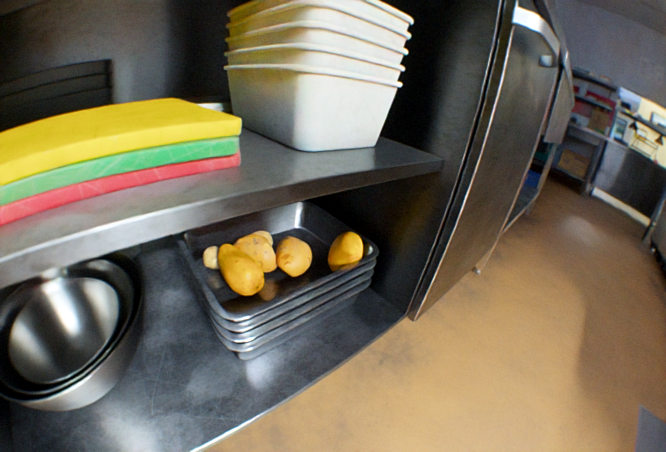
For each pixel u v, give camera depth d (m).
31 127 0.212
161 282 0.535
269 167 0.255
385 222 0.533
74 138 0.152
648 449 0.275
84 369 0.250
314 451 0.429
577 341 0.701
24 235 0.113
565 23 2.426
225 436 0.309
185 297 0.514
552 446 0.408
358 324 0.522
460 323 0.764
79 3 0.308
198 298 0.438
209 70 0.614
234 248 0.457
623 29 1.739
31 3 0.209
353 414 0.505
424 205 0.454
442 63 0.351
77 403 0.215
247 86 0.349
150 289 0.512
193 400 0.340
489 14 0.270
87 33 0.365
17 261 0.100
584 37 2.301
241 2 0.561
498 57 0.294
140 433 0.272
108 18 0.379
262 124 0.355
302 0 0.214
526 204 1.249
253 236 0.484
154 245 0.640
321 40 0.238
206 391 0.357
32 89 0.263
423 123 0.410
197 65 0.587
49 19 0.277
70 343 0.341
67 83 0.310
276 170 0.249
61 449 0.196
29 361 0.245
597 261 1.239
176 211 0.169
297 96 0.274
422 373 0.607
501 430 0.467
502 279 0.984
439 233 0.451
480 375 0.604
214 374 0.385
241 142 0.328
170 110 0.267
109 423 0.266
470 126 0.353
